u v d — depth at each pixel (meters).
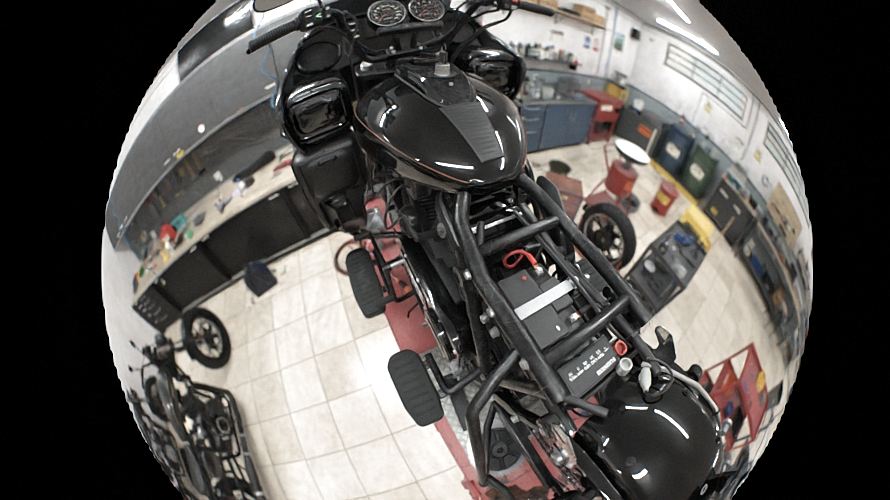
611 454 0.251
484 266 0.442
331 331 1.954
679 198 3.143
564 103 2.809
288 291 2.164
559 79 2.969
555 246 0.521
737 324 1.757
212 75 0.837
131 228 0.957
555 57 2.623
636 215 2.785
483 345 0.558
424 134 0.458
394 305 1.259
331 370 1.762
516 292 0.478
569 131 3.320
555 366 0.415
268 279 2.056
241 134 1.696
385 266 0.893
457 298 0.713
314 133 0.629
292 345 1.855
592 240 2.278
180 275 1.540
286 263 2.359
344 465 1.329
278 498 1.013
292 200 2.009
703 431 0.195
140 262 1.326
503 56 0.675
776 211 1.302
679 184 3.218
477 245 0.460
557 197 0.571
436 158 0.458
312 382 1.689
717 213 2.680
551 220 0.504
